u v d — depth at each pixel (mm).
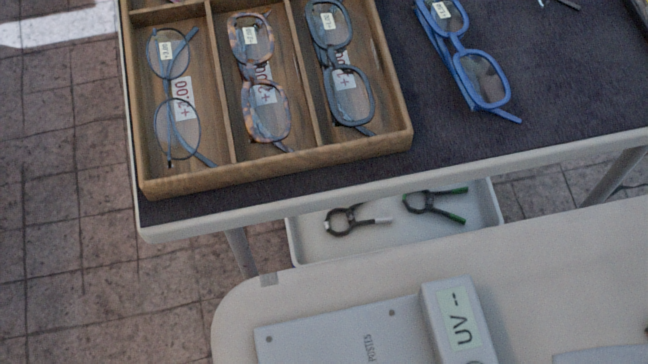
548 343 469
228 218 524
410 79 564
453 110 551
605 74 562
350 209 1262
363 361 456
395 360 456
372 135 534
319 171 530
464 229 1258
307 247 1249
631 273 489
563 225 505
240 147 535
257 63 547
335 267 496
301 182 526
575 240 500
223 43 578
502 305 481
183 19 588
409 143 524
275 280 493
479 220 1265
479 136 540
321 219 1272
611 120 544
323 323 468
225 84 560
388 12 594
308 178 527
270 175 523
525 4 595
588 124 543
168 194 516
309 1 576
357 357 458
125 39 554
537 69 566
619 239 500
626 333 471
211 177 506
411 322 467
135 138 514
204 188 519
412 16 592
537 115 547
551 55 571
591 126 542
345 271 494
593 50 573
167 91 533
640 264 491
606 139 543
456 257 497
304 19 587
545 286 486
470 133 541
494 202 1229
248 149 534
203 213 517
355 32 580
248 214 525
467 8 594
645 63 566
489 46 577
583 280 487
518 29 584
